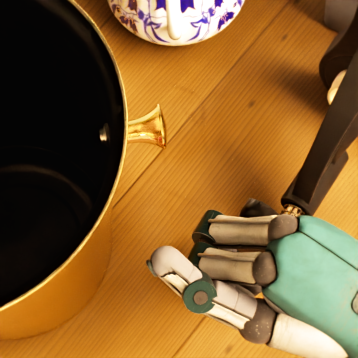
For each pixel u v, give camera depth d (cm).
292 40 74.2
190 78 73.6
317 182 60.5
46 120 65.0
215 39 74.6
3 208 70.6
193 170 71.1
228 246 47.1
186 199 70.4
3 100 63.8
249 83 73.2
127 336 67.3
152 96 73.3
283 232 44.3
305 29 74.5
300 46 74.0
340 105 56.9
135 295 68.3
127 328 67.5
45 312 57.6
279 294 43.6
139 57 74.4
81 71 53.7
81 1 76.4
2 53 58.2
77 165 69.2
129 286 68.5
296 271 43.3
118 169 46.7
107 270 69.0
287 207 64.2
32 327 61.0
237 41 74.4
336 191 70.0
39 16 52.2
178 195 70.5
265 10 75.2
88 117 58.5
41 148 69.8
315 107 72.3
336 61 66.9
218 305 44.5
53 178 71.3
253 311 44.8
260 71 73.5
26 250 69.4
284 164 70.9
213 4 69.4
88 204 70.4
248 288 50.0
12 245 69.6
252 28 74.7
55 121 64.4
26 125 66.8
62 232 69.7
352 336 44.0
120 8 71.2
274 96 72.7
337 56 66.3
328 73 68.8
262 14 75.1
